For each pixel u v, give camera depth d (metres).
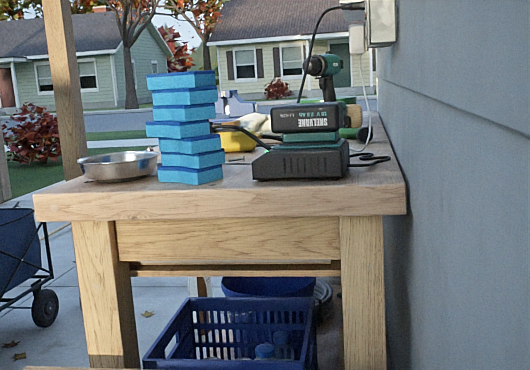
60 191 0.967
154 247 1.004
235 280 1.715
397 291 1.348
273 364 1.096
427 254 0.691
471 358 0.382
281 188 0.885
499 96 0.282
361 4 1.058
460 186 0.428
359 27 1.210
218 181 0.966
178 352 1.354
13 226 2.378
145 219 0.934
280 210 0.892
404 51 0.906
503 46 0.274
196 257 0.994
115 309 1.015
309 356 1.253
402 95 1.035
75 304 2.862
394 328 1.566
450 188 0.475
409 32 0.813
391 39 1.045
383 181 0.875
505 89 0.270
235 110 2.328
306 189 0.879
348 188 0.867
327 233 0.946
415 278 0.841
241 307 1.431
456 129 0.447
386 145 1.285
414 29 0.736
